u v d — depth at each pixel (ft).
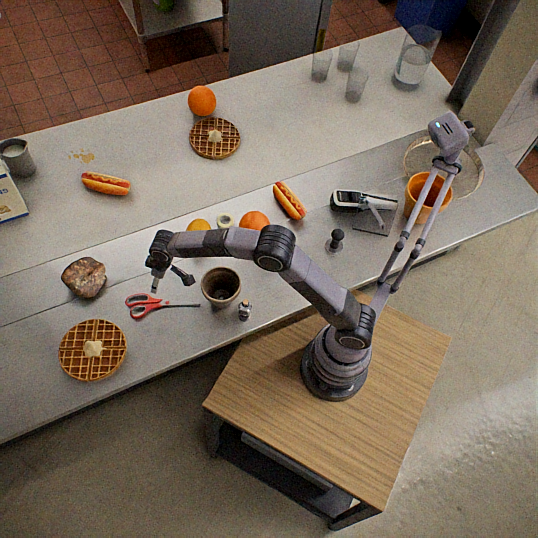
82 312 5.159
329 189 6.084
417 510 7.435
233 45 8.678
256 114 6.527
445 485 7.617
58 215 5.641
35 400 4.748
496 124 6.257
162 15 10.479
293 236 3.841
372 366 5.638
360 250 5.733
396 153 6.409
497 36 6.027
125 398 7.821
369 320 4.510
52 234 5.530
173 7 10.574
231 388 5.410
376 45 7.258
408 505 7.454
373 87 6.892
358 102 6.751
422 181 5.839
